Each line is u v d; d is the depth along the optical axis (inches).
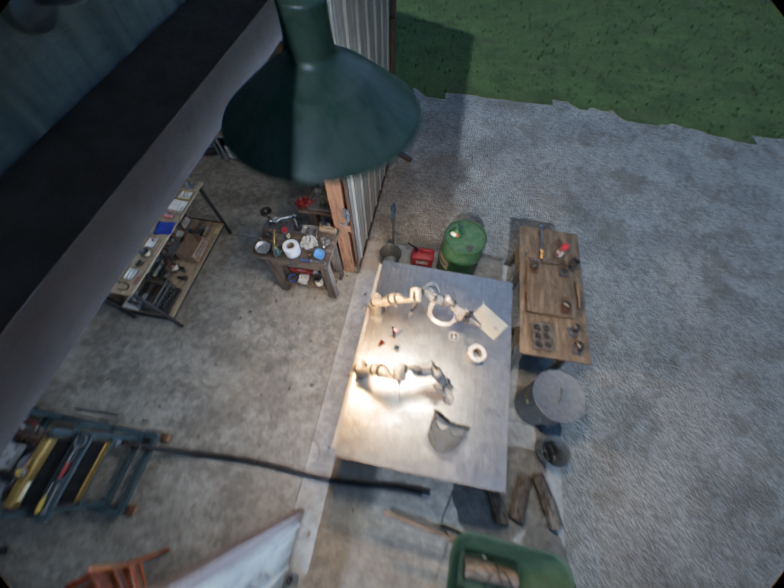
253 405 133.47
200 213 181.17
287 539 103.10
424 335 114.89
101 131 26.36
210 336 147.28
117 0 28.98
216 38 34.70
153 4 32.46
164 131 28.38
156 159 28.06
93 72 28.09
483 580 94.16
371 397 104.77
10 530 112.47
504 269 165.75
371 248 170.97
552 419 109.61
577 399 112.83
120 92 28.30
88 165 24.96
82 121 26.13
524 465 124.10
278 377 138.98
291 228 133.55
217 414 131.66
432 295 99.47
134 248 27.38
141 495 118.28
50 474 90.18
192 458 124.08
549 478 122.11
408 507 117.41
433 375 91.16
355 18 94.52
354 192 125.97
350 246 144.70
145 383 137.13
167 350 143.99
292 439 127.64
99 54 28.32
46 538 111.85
